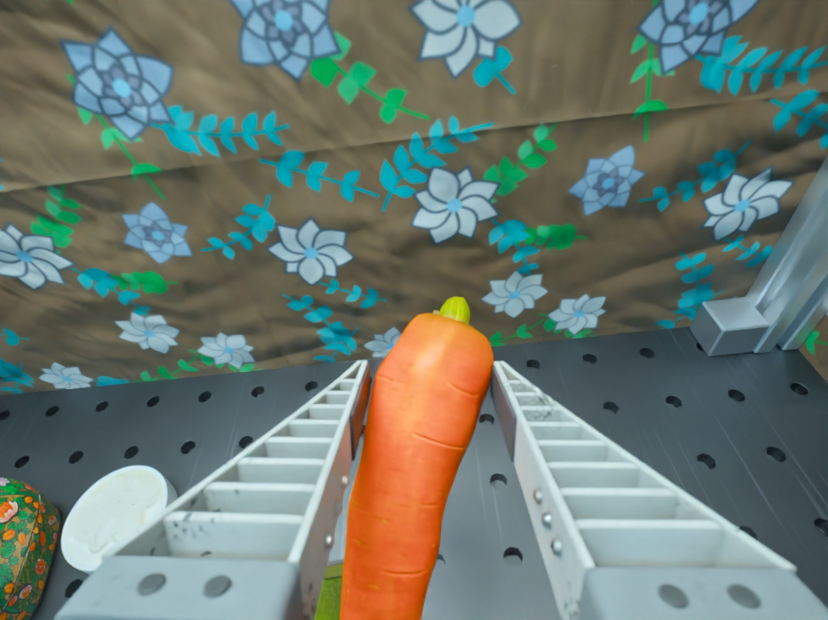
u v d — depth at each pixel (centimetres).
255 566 8.0
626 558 9.1
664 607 7.1
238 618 7.0
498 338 41.6
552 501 9.9
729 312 37.7
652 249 34.9
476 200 31.1
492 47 24.4
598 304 39.0
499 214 32.0
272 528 9.2
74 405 42.6
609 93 26.4
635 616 7.0
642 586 7.5
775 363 37.7
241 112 26.2
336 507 11.4
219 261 33.9
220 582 7.6
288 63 24.5
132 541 8.6
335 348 41.6
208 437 38.5
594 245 34.4
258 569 7.9
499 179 30.1
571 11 23.3
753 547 8.3
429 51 24.4
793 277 33.5
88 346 40.0
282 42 23.8
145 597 7.4
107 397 42.9
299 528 9.2
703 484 31.3
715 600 7.2
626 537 9.0
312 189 30.0
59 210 30.2
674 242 34.5
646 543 9.0
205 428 39.2
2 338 38.8
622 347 40.7
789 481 30.8
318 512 9.7
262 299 36.9
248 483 10.4
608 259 35.4
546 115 27.2
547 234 33.5
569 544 8.7
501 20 23.5
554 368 39.8
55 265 33.5
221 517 9.3
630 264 35.9
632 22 23.8
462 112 26.8
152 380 43.8
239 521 9.2
